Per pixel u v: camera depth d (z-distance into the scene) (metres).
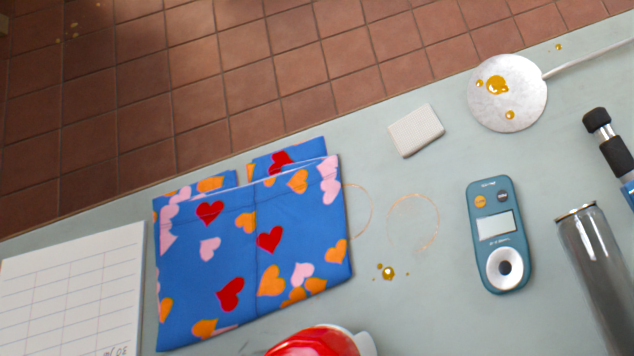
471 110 0.634
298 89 1.568
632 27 0.698
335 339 0.441
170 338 0.509
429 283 0.549
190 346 0.519
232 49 1.626
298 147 0.610
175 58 1.609
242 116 1.525
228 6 1.698
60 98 1.542
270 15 1.688
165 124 1.510
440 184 0.598
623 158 0.585
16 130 1.494
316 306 0.538
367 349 0.502
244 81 1.577
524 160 0.612
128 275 0.542
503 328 0.531
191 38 1.641
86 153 1.467
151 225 0.571
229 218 0.568
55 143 1.479
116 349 0.511
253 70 1.595
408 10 1.707
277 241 0.558
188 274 0.541
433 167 0.606
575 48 0.682
